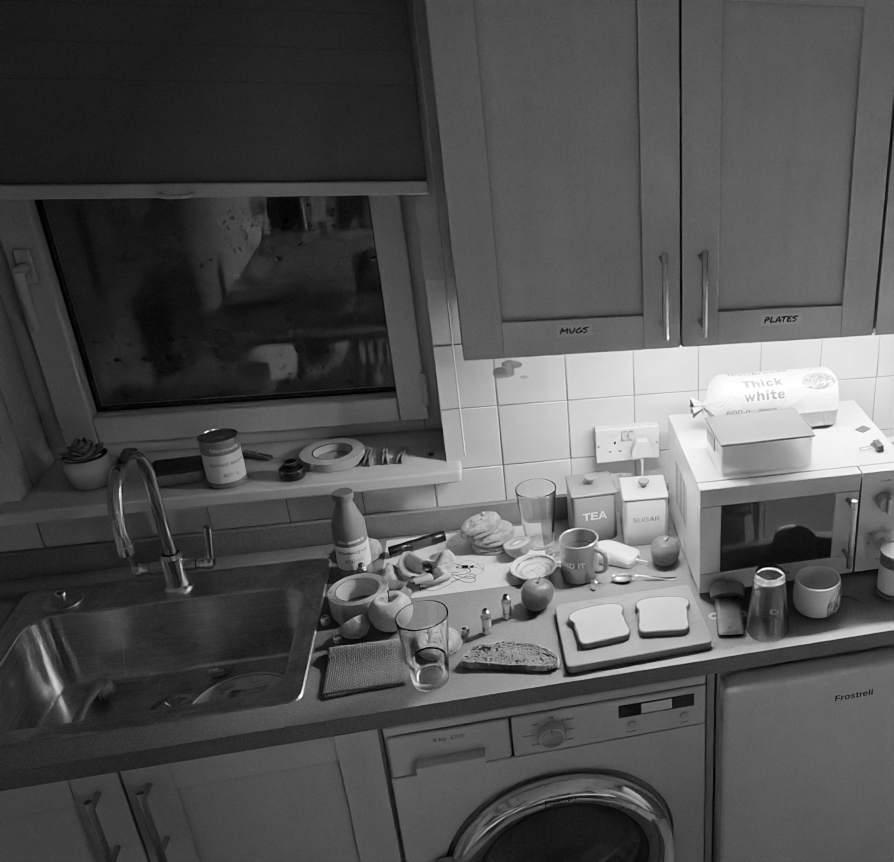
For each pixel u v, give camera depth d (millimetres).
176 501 1964
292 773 1718
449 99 1555
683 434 2131
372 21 1737
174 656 1970
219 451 1965
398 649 1823
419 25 1776
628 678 1821
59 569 1985
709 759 2030
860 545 2104
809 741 2006
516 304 1740
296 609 2005
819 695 1958
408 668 1791
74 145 1679
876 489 2051
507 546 2111
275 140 1768
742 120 1721
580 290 1764
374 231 2048
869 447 2124
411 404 2232
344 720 1671
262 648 2021
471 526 2124
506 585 2039
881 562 2047
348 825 1804
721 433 1978
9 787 1536
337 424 2200
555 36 1570
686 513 2090
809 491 1999
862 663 1972
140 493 1968
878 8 1701
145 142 1708
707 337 1873
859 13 1703
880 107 1780
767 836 2092
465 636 1877
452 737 1782
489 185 1638
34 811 1589
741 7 1638
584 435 2232
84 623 1892
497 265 1700
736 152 1743
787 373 2157
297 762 1702
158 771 1627
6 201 1826
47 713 1853
